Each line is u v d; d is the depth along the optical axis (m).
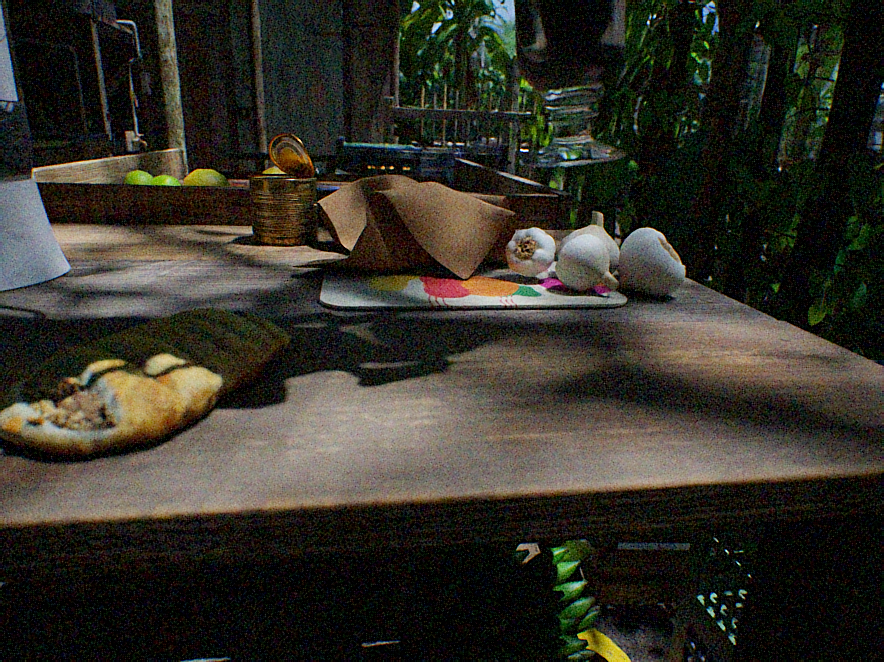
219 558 0.218
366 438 0.264
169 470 0.234
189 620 0.779
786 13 1.819
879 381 0.351
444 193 0.552
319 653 0.784
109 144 3.715
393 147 3.835
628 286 0.524
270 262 0.589
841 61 1.693
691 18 2.185
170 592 0.880
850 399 0.324
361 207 0.661
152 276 0.519
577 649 0.677
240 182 1.586
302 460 0.244
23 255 0.471
